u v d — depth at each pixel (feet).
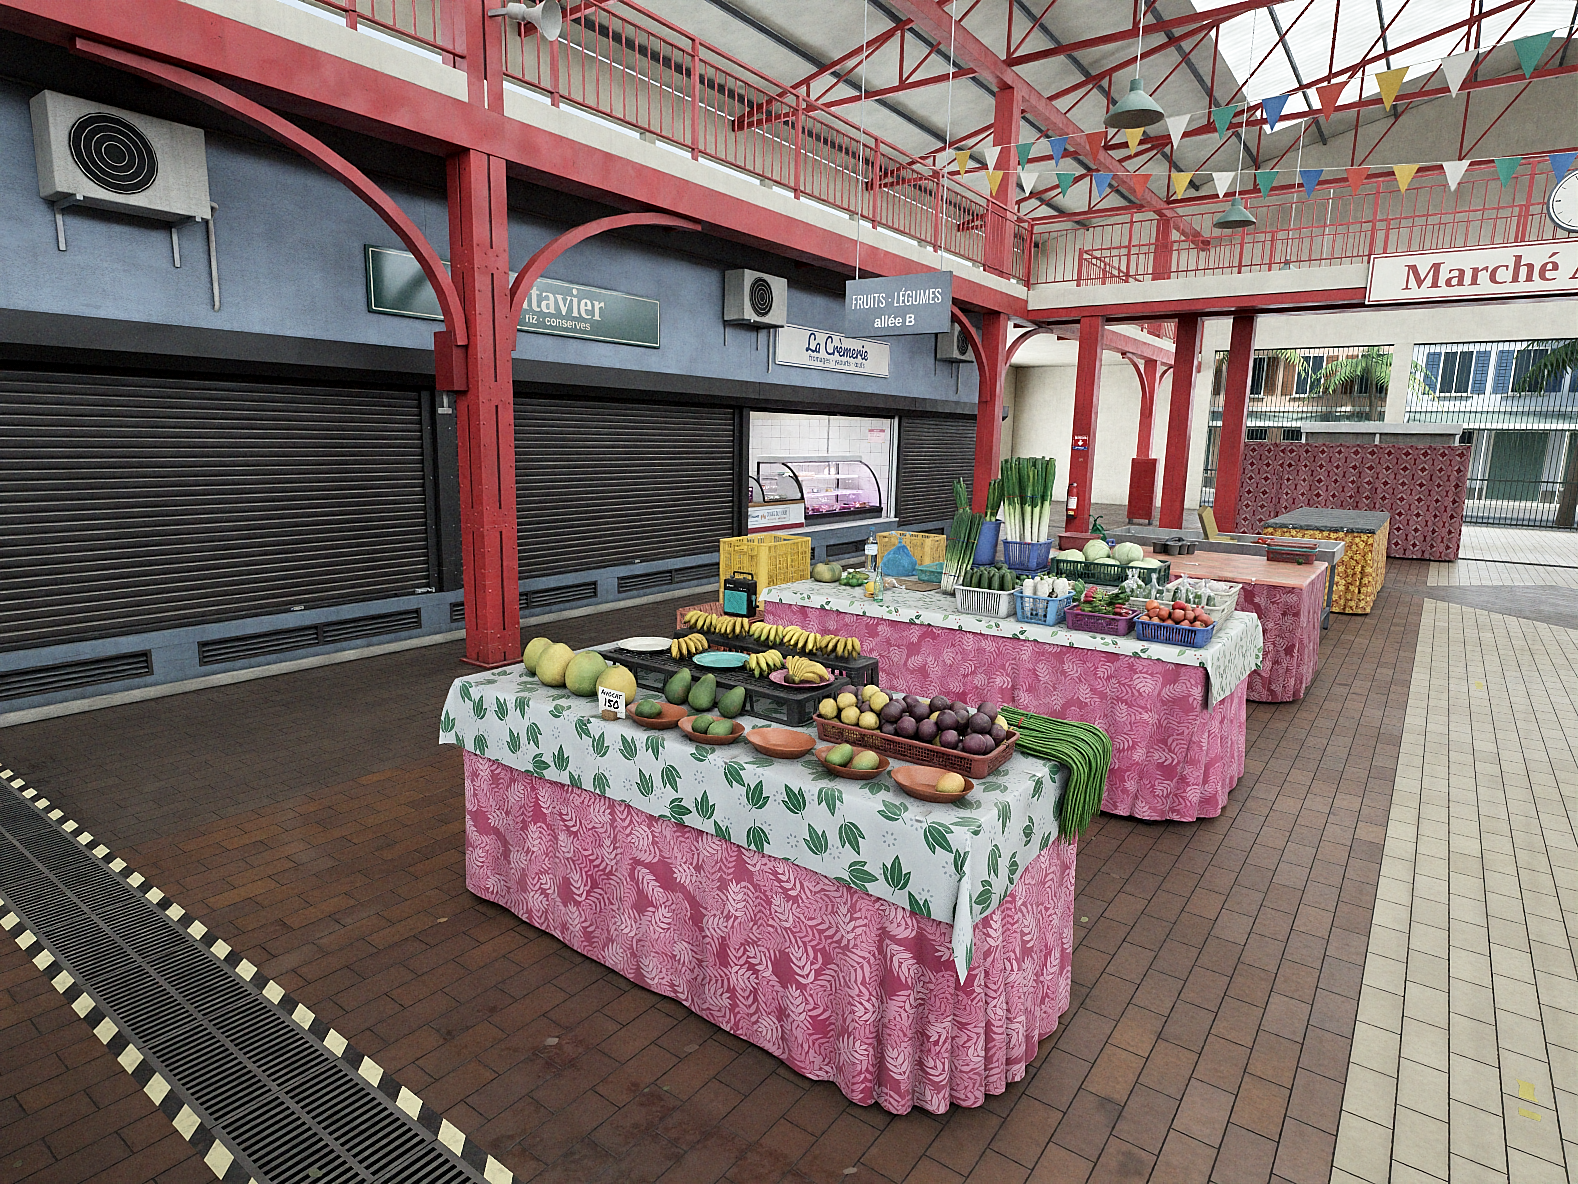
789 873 8.297
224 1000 9.471
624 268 29.340
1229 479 46.436
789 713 9.672
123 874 12.017
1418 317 71.578
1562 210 34.675
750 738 8.986
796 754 8.618
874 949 7.880
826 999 8.237
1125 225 83.778
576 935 10.262
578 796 10.060
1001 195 44.764
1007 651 15.194
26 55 16.863
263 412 21.239
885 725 8.825
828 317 39.032
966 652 15.641
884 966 7.850
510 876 10.971
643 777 9.319
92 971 9.887
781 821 8.271
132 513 19.335
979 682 15.558
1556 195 34.723
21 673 18.029
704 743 9.042
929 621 15.968
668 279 31.003
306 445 22.109
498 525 22.566
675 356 31.724
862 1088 8.005
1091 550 17.185
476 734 11.020
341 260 21.992
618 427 30.319
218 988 9.636
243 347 19.862
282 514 21.841
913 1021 7.810
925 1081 7.947
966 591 15.827
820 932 8.189
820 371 39.028
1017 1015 8.232
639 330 30.060
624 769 9.488
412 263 23.364
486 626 22.703
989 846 7.461
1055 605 14.926
